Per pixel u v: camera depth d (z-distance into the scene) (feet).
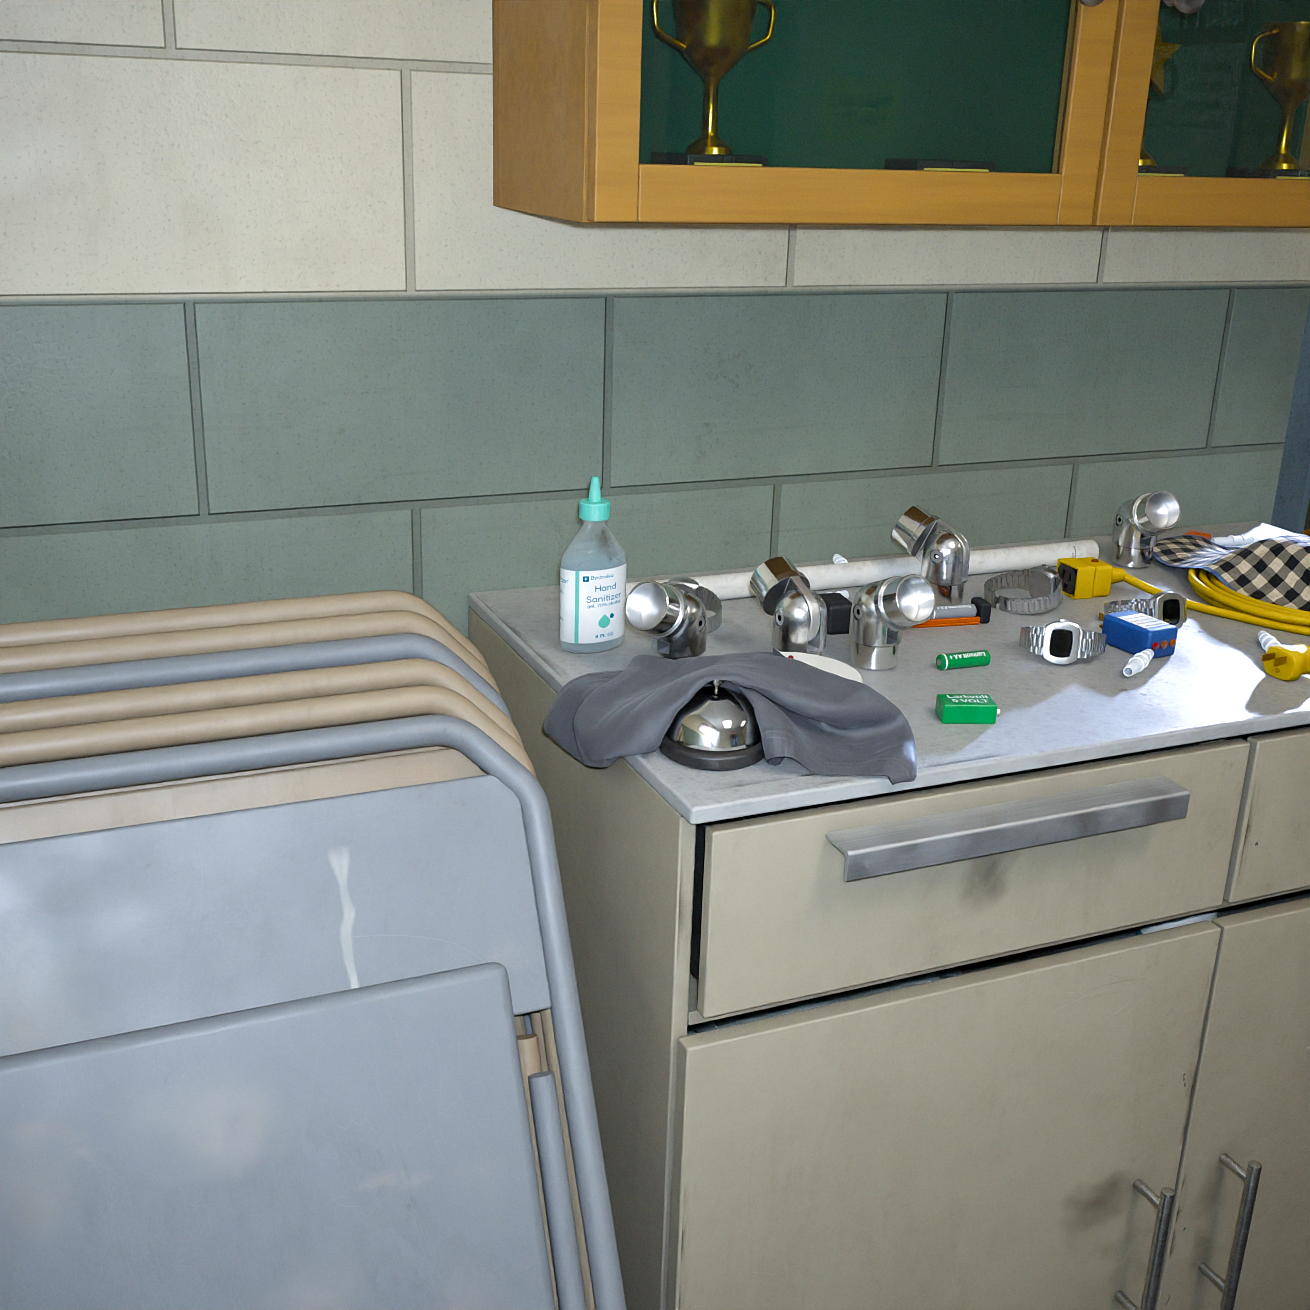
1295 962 4.564
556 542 5.125
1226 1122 4.682
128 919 3.165
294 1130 3.187
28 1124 3.000
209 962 3.212
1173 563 5.569
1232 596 5.093
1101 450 5.942
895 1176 4.160
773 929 3.709
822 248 5.171
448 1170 3.296
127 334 4.366
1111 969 4.242
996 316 5.544
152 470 4.516
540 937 3.490
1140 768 4.041
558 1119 3.433
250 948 3.247
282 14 4.258
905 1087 4.063
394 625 3.696
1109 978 4.251
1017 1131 4.303
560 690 4.208
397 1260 3.230
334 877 3.337
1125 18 4.376
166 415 4.482
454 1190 3.295
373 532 4.854
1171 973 4.351
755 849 3.607
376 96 4.430
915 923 3.894
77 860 3.147
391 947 3.359
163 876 3.205
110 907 3.156
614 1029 4.153
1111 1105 4.433
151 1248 3.053
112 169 4.212
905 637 4.739
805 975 3.800
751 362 5.202
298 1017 3.221
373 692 3.491
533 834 3.508
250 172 4.358
